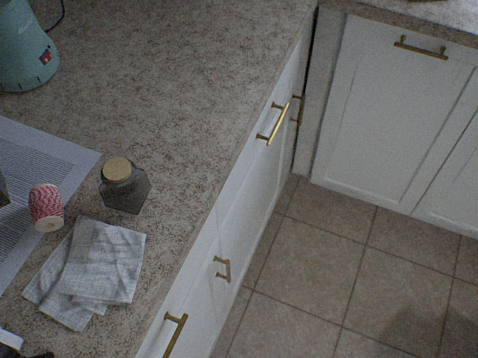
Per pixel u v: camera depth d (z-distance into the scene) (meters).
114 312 0.660
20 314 0.658
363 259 1.677
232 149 0.817
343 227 1.748
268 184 1.406
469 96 1.130
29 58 0.852
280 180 1.577
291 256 1.685
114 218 0.742
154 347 0.772
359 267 1.661
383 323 1.551
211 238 0.898
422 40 1.061
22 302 0.668
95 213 0.748
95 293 0.667
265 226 1.605
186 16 1.015
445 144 1.293
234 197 0.972
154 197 0.763
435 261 1.670
